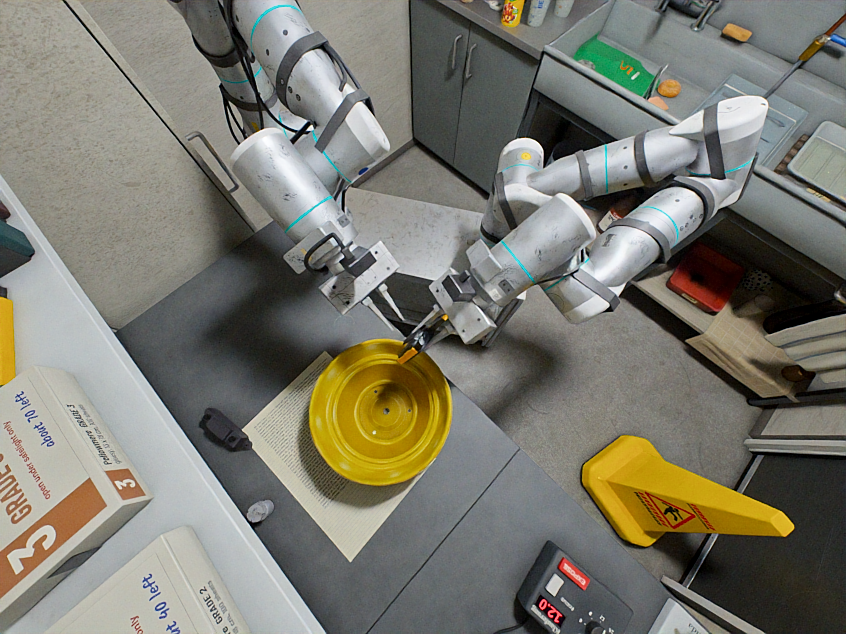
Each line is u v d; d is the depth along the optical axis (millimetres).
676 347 1736
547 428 1589
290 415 795
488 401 1633
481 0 1304
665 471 1259
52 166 590
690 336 1758
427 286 1578
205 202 844
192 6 525
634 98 1081
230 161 428
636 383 1668
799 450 1355
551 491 740
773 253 1588
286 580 314
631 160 630
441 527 714
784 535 855
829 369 1187
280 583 304
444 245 1182
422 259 1161
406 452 698
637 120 1123
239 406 803
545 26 1246
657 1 1273
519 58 1290
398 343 728
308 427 785
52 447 303
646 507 1268
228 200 902
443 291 581
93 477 295
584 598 617
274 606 294
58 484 292
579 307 560
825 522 1120
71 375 364
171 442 343
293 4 467
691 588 1312
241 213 950
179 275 937
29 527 280
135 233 772
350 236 493
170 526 316
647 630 653
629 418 1607
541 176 724
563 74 1193
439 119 1850
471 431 785
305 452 766
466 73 1513
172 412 797
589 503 1476
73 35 506
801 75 1124
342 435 709
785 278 1624
